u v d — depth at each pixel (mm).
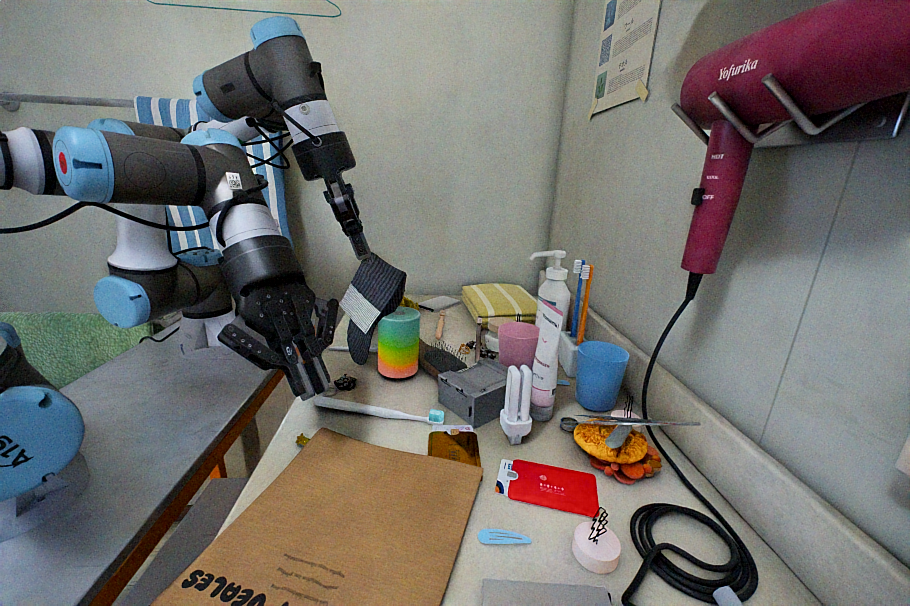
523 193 1032
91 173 323
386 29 889
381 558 335
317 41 885
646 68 598
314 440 466
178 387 677
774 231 381
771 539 361
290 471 426
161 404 628
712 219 371
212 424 584
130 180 345
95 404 621
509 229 1059
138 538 413
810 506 325
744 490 391
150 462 505
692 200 379
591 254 798
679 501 414
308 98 492
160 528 449
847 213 315
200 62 878
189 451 528
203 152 398
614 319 699
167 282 660
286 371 404
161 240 643
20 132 365
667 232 548
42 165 368
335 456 450
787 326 366
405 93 933
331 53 895
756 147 396
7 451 303
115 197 347
